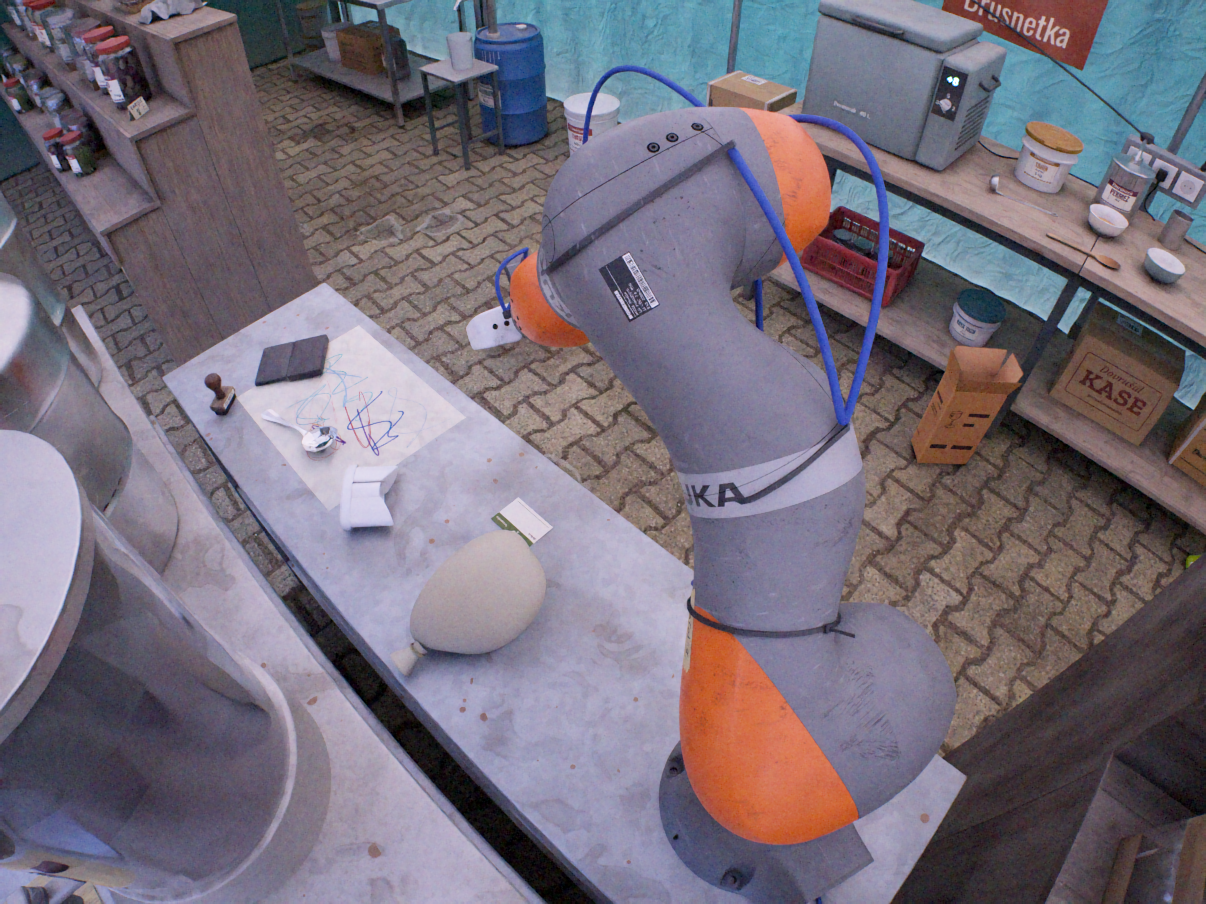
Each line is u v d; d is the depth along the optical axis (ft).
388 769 1.988
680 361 1.396
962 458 7.391
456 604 2.847
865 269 8.151
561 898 4.660
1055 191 6.615
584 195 1.334
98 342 3.296
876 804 1.524
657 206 1.326
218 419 3.982
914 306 8.342
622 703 2.930
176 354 7.885
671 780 2.583
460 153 12.166
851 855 2.079
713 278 1.396
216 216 7.351
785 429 1.419
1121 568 6.549
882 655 1.572
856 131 7.038
